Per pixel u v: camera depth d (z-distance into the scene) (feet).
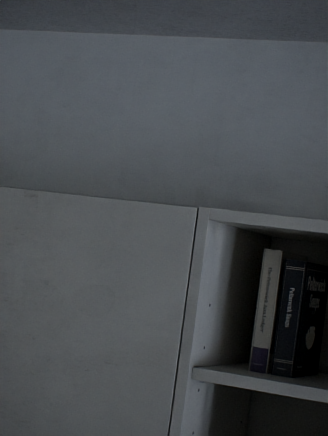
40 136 7.048
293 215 6.337
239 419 6.075
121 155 6.808
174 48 6.734
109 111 6.869
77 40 7.007
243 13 5.928
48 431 5.571
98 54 6.938
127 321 5.456
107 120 6.869
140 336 5.420
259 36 6.430
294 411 6.126
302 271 5.498
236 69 6.561
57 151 6.989
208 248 5.374
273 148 6.423
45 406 5.591
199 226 5.352
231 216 5.292
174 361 5.337
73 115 6.967
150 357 5.389
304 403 6.108
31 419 5.615
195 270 5.339
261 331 5.545
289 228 5.173
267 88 6.472
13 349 5.695
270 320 5.538
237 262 5.780
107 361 5.478
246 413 6.176
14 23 6.995
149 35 6.809
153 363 5.380
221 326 5.657
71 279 5.600
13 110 7.146
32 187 7.036
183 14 6.137
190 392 5.352
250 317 6.067
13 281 5.733
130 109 6.813
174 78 6.715
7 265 5.756
